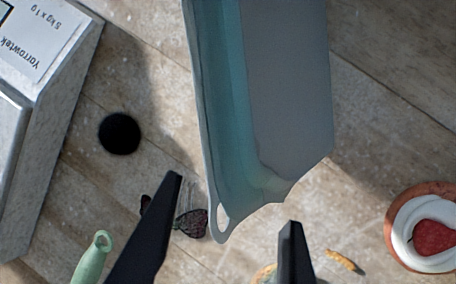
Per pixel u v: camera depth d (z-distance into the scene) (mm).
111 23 436
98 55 453
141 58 438
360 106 383
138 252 117
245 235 465
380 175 397
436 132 368
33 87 418
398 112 373
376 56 364
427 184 343
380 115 379
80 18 415
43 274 589
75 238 548
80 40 416
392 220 355
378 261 424
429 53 350
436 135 369
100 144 453
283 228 153
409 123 373
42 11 418
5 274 617
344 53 372
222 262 485
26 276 602
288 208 438
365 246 424
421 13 342
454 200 334
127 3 423
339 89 384
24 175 471
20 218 514
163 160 468
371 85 374
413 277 417
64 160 513
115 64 450
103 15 436
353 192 410
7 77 422
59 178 525
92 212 524
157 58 432
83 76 451
